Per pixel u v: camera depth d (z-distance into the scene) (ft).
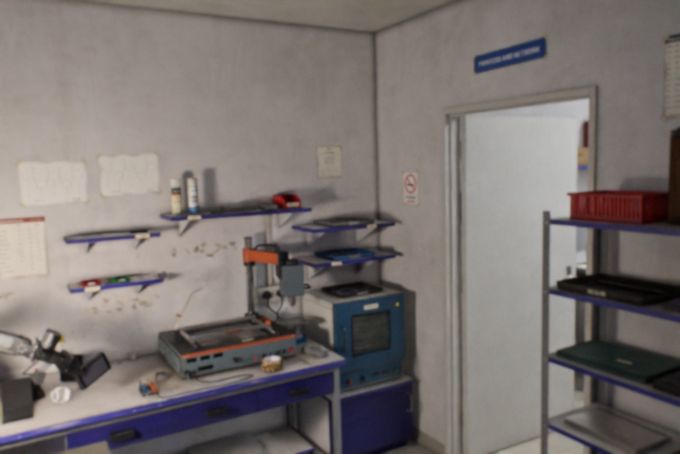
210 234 10.682
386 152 12.081
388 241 12.277
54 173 9.304
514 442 11.637
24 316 9.255
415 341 11.715
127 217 9.923
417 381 11.765
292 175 11.424
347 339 10.658
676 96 6.809
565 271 11.932
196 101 10.358
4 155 8.942
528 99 8.662
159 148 10.099
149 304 10.223
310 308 11.345
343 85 11.841
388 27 11.674
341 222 11.011
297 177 11.482
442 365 11.018
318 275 11.900
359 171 12.199
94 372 8.044
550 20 8.266
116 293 9.931
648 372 6.507
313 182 11.671
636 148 7.292
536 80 8.562
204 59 10.370
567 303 12.040
